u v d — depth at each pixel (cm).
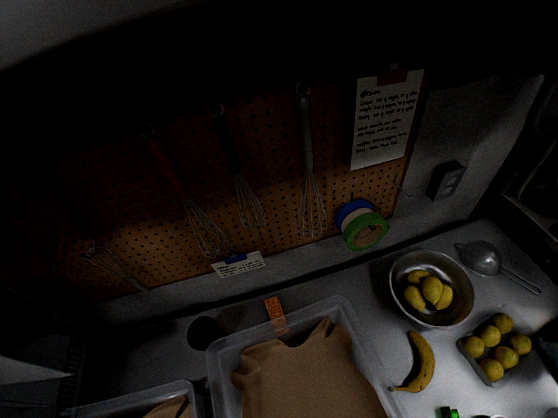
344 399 49.2
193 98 32.2
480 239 73.6
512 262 65.5
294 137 41.5
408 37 33.1
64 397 47.5
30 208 35.7
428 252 66.2
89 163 34.0
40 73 23.6
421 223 84.0
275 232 59.6
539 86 50.1
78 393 52.2
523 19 25.0
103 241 46.2
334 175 51.3
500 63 31.0
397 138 41.9
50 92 25.5
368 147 41.7
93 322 74.2
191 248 55.4
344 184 53.7
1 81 22.3
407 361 53.1
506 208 77.6
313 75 34.4
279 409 49.5
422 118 48.7
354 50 33.0
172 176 34.1
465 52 36.4
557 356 43.4
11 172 30.4
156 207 44.1
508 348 46.7
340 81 36.1
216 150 39.2
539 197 70.5
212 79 31.1
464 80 38.8
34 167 31.3
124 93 28.9
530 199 70.8
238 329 65.3
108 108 29.5
